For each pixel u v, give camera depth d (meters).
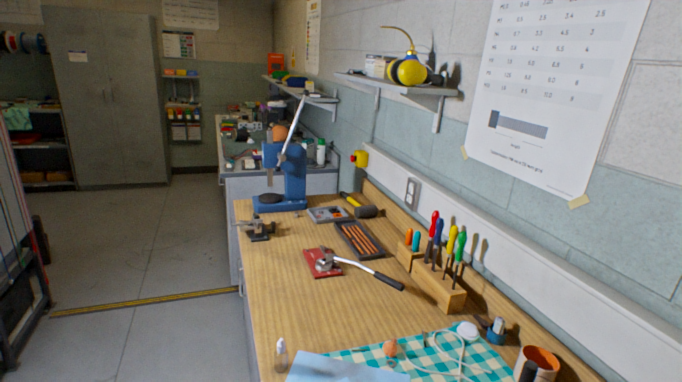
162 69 4.166
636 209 0.690
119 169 3.965
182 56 4.167
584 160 0.780
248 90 4.554
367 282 1.182
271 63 3.669
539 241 0.904
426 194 1.293
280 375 0.823
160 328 2.129
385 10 1.613
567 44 0.802
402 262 1.290
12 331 1.921
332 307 1.055
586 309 0.745
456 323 1.014
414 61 1.099
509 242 0.934
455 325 1.011
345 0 2.069
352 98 2.055
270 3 4.278
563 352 0.831
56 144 3.733
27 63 3.753
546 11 0.846
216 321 2.213
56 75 3.482
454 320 1.036
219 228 3.341
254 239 1.380
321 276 1.181
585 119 0.773
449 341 0.956
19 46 3.536
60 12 3.321
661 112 0.642
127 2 3.837
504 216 1.011
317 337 0.940
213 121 4.553
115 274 2.588
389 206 1.636
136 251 2.887
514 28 0.938
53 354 1.907
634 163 0.689
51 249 2.836
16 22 3.607
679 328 0.636
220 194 4.106
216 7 4.114
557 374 0.850
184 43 4.123
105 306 2.266
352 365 0.859
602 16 0.727
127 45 3.578
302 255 1.313
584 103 0.773
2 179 1.795
